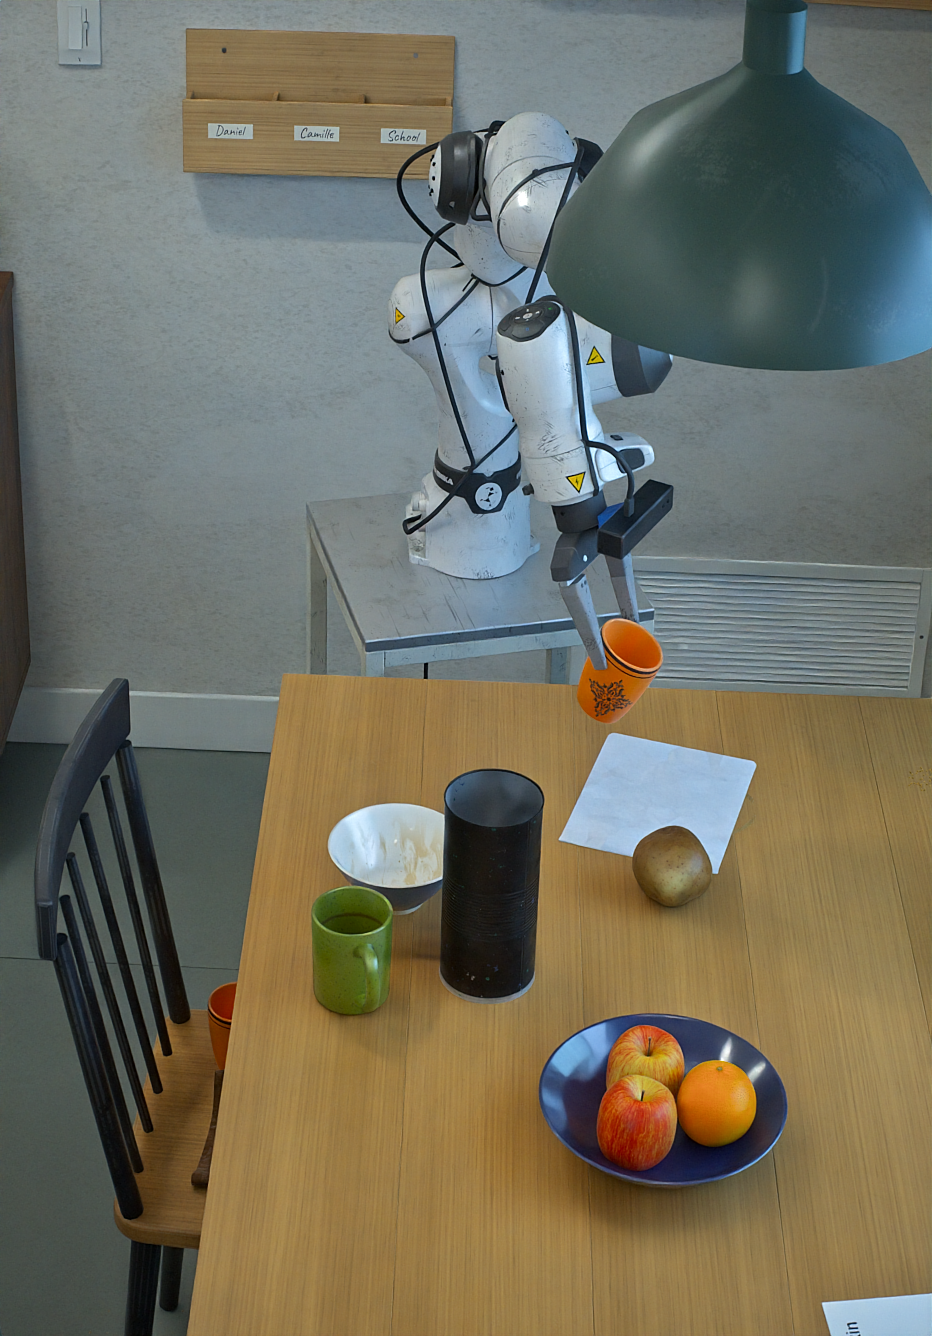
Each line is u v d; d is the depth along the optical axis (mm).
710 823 2783
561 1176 2287
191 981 3764
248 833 4101
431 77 3747
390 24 3717
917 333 1819
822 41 3711
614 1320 2131
